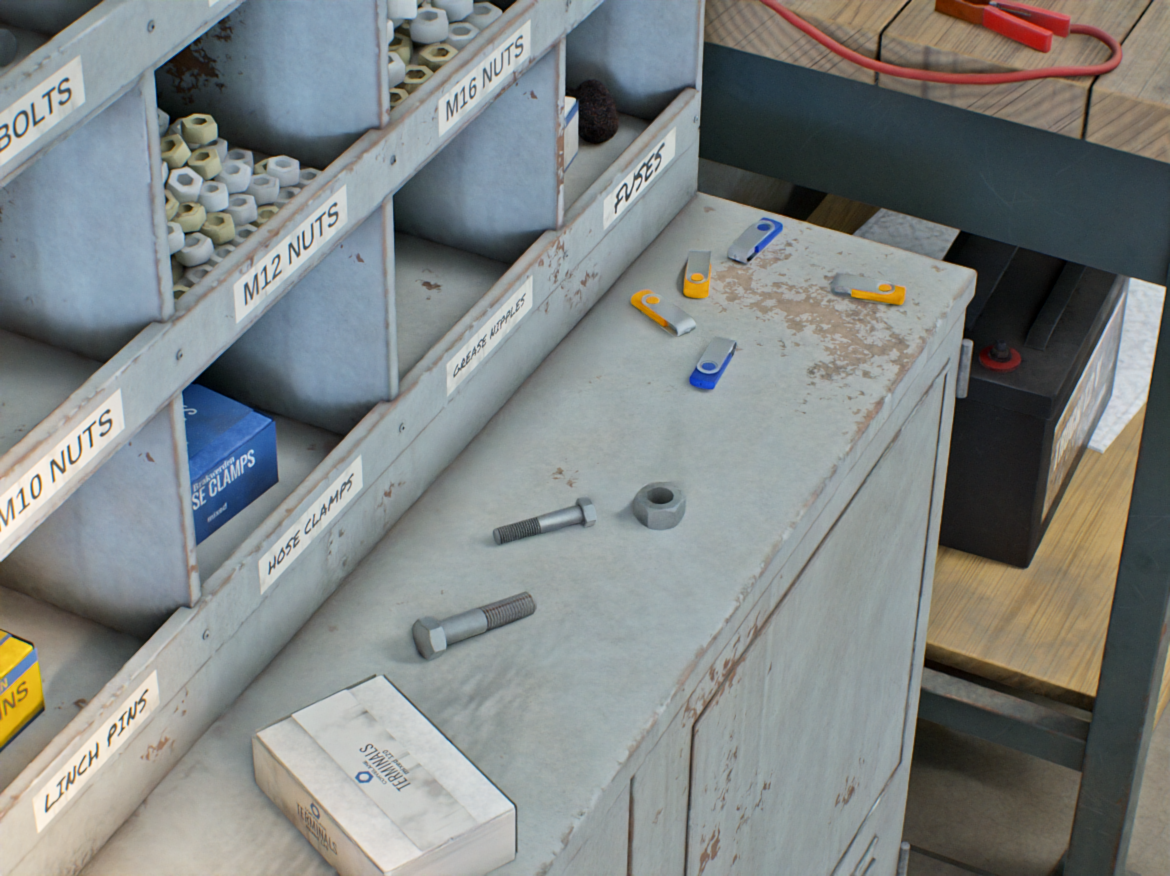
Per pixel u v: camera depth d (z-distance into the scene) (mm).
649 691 1671
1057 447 2647
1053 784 2753
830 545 1911
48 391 1468
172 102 1680
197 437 1685
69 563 1601
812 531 1859
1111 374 2862
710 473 1846
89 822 1532
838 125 2280
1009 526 2653
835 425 1892
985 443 2609
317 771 1552
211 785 1598
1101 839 2556
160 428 1497
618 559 1772
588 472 1845
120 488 1541
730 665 1775
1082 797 2538
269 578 1641
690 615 1728
